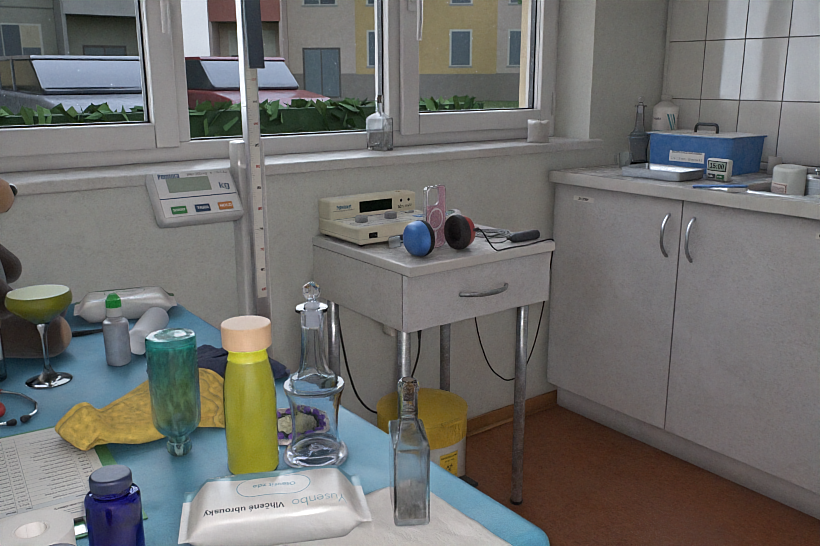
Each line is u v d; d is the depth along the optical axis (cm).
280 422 113.9
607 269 252.1
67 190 171.7
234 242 201.9
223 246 200.3
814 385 202.7
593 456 249.1
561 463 244.7
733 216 214.0
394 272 179.4
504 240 197.3
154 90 196.0
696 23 276.2
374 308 188.4
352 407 235.1
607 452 251.7
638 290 243.4
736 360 219.7
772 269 207.2
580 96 273.8
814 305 199.6
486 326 261.9
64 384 129.0
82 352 144.0
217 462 102.8
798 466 209.5
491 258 188.0
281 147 222.1
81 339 151.1
